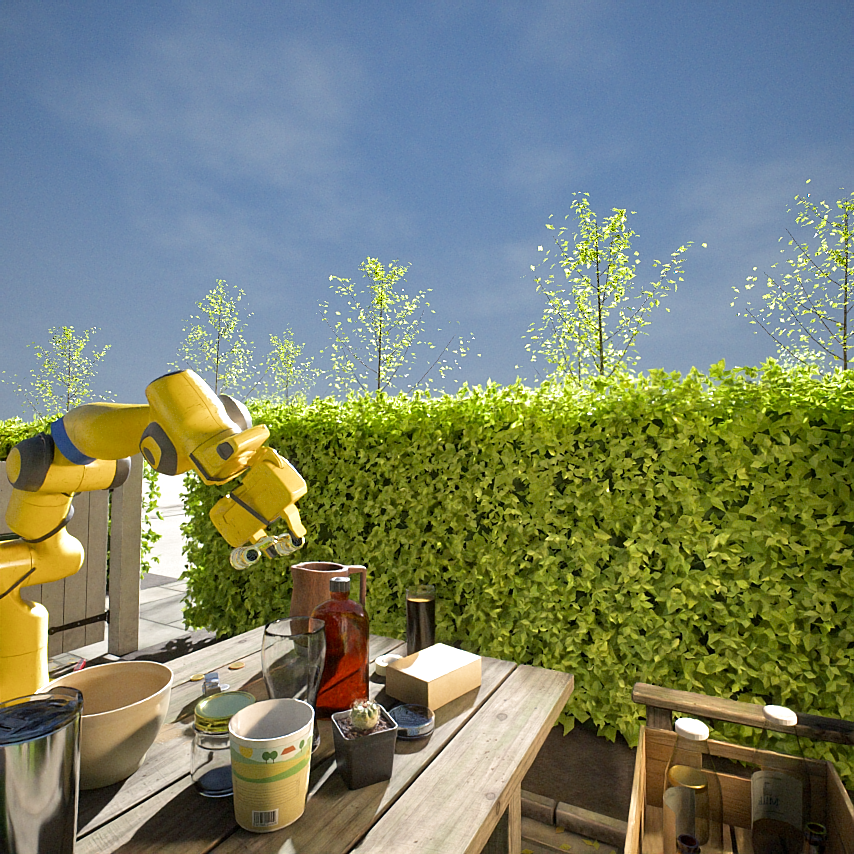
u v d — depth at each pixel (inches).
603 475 81.80
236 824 21.72
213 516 31.38
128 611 114.86
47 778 16.45
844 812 30.09
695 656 74.28
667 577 73.45
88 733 22.84
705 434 72.16
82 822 21.57
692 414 76.38
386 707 32.16
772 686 67.45
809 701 66.28
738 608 69.60
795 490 66.89
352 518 100.36
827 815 33.72
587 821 59.39
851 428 67.01
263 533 31.59
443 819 22.10
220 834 21.09
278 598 110.22
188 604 120.31
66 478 38.95
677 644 72.72
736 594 73.06
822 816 34.15
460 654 35.84
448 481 92.28
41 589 103.97
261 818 21.01
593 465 79.44
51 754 16.59
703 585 72.36
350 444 105.72
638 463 79.38
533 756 28.29
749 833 35.64
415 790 24.06
